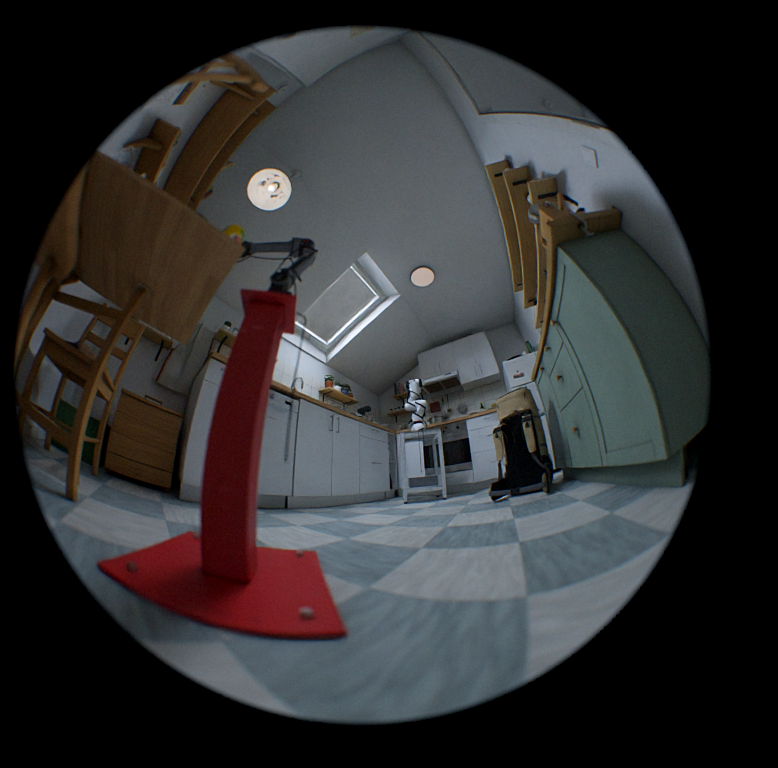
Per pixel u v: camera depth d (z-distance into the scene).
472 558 0.342
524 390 1.180
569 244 0.393
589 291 0.358
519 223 0.922
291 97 0.517
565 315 0.595
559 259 0.460
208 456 0.312
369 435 2.285
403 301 2.675
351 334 2.852
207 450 0.317
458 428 2.323
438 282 2.373
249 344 0.449
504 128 0.417
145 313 0.509
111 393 0.489
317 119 0.759
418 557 0.423
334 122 0.802
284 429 1.422
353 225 1.749
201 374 1.143
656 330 0.148
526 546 0.297
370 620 0.164
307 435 1.574
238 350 0.433
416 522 0.877
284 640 0.098
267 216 1.416
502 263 1.979
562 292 0.550
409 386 2.441
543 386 1.198
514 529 0.448
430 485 1.774
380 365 3.396
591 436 0.512
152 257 0.334
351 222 1.718
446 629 0.118
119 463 0.512
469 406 2.891
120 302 0.418
